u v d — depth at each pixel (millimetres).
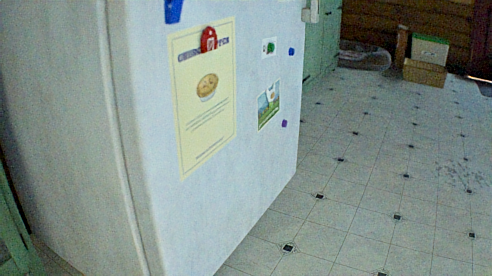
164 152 605
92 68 540
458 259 1055
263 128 976
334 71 3090
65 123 647
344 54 3336
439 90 2752
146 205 610
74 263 958
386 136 1937
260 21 822
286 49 1006
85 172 678
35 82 657
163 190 624
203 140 711
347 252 1138
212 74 687
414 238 1179
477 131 2021
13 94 740
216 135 754
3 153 938
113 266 802
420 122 2126
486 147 1818
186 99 628
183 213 699
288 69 1053
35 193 895
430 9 3155
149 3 487
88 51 529
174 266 705
